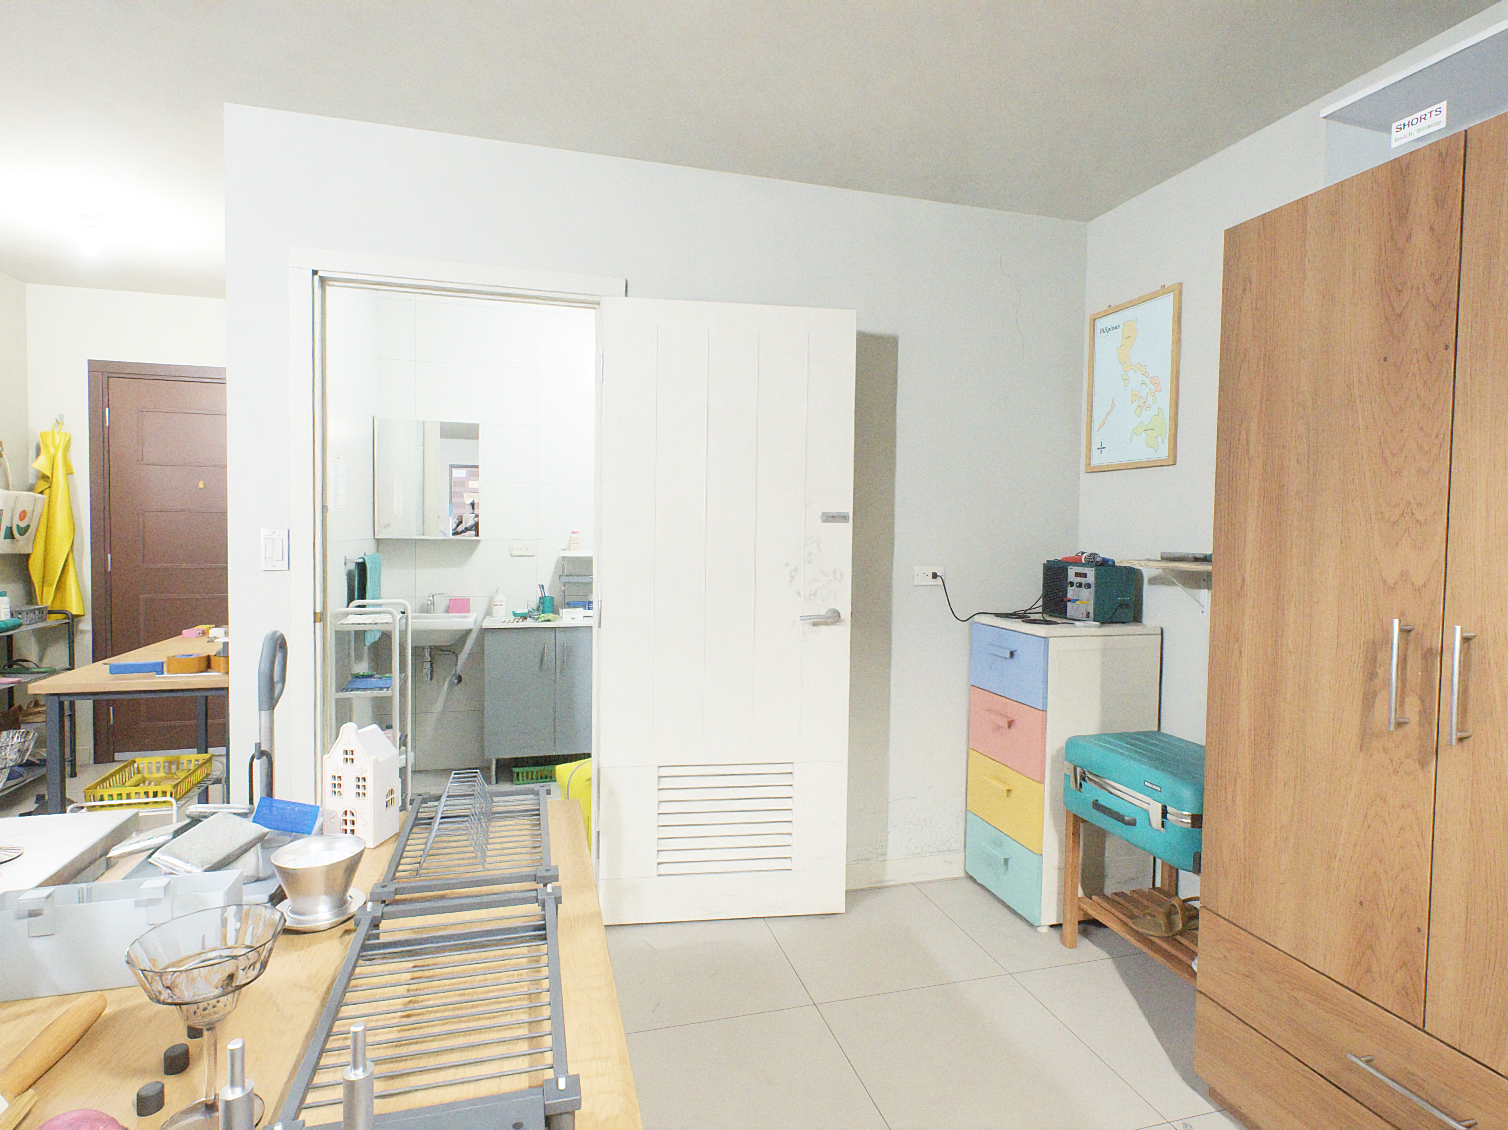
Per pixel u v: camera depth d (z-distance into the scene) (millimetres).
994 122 2291
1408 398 1381
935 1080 1873
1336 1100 1498
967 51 1953
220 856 1104
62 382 4079
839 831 2645
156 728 4252
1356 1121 1462
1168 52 1945
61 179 2776
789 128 2344
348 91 2178
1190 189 2554
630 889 2558
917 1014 2127
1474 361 1285
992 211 2911
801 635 2599
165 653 2830
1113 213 2889
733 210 2651
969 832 2925
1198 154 2466
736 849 2622
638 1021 2079
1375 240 1436
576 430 4294
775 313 2549
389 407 4040
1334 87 2086
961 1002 2184
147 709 4238
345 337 3303
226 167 2253
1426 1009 1349
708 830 2596
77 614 4074
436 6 1813
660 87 2135
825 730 2625
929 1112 1770
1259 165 2314
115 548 4170
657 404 2510
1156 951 2185
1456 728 1274
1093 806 2233
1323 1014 1523
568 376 4271
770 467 2566
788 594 2590
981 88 2116
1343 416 1491
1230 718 1727
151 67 2077
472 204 2432
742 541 2563
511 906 1100
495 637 3874
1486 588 1268
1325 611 1523
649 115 2281
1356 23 1824
